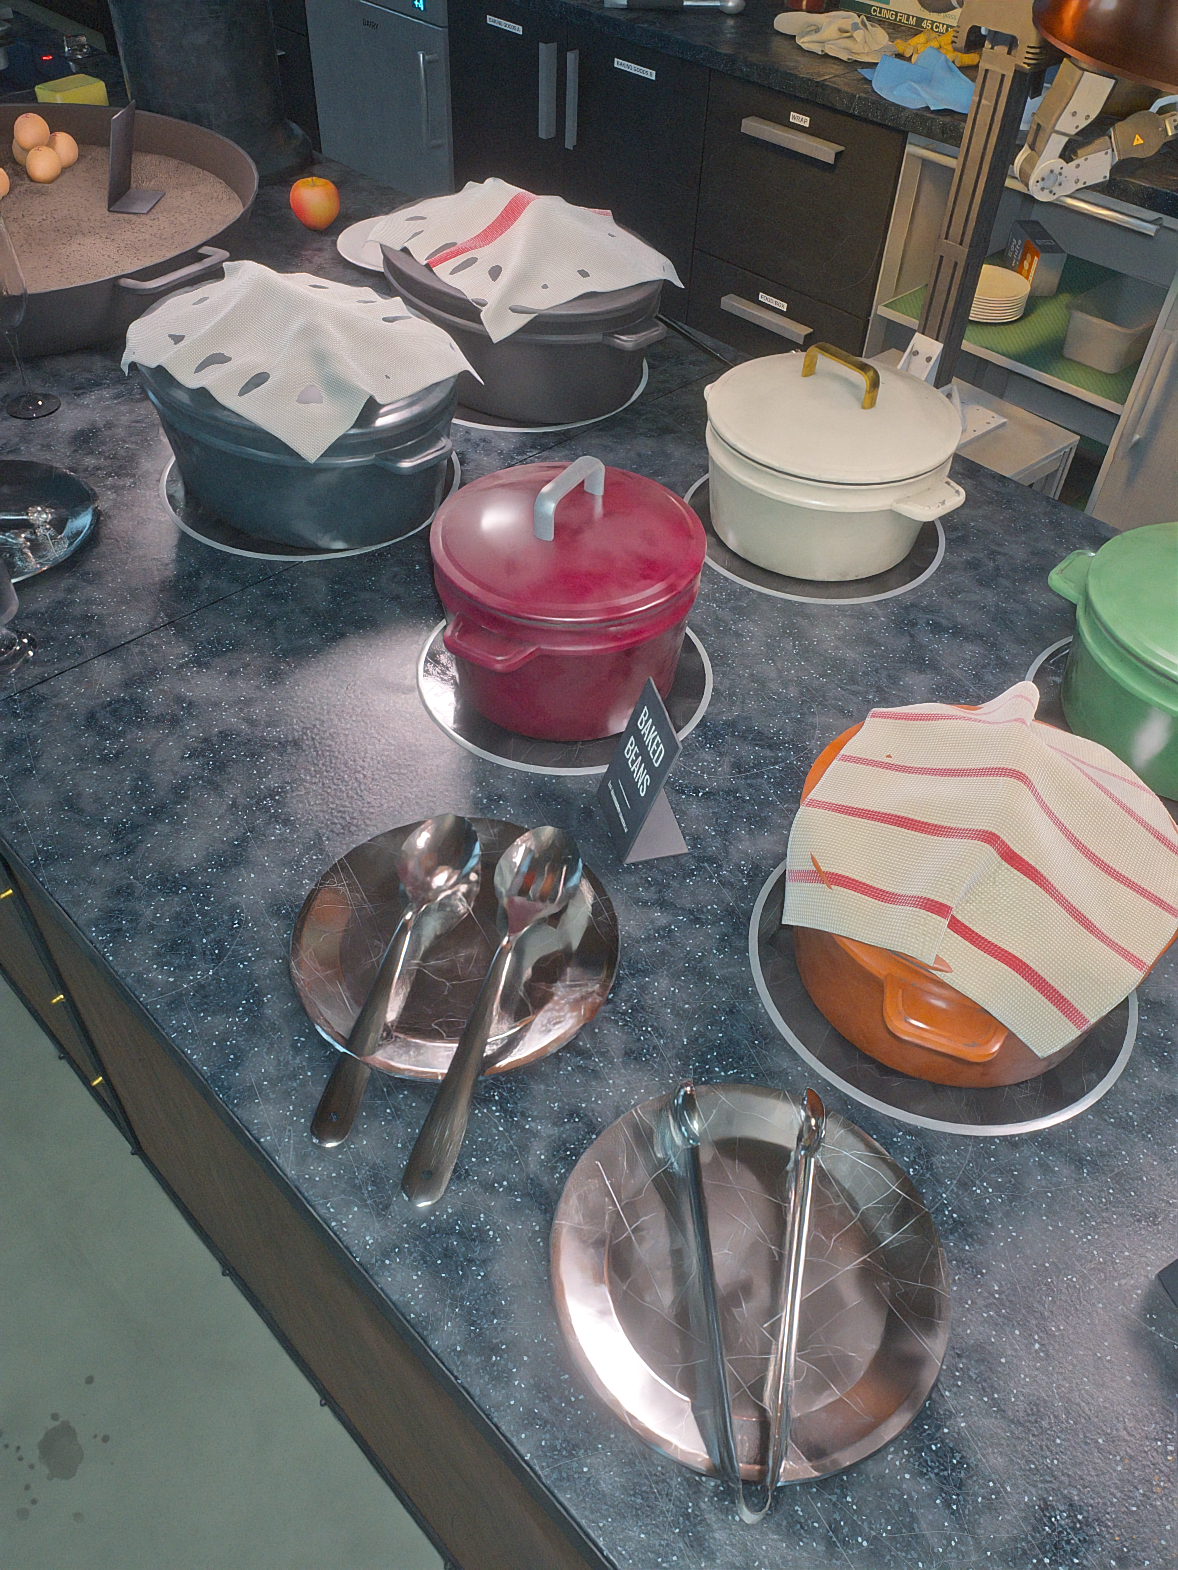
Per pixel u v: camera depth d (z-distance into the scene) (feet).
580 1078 2.565
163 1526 4.519
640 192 9.257
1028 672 3.562
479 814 3.089
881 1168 2.401
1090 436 9.701
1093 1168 2.461
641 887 2.938
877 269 8.128
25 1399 4.808
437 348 3.813
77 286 4.434
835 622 3.702
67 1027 4.883
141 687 3.382
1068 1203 2.406
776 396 3.708
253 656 3.493
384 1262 2.275
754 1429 2.075
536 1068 2.578
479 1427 2.161
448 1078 2.488
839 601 3.770
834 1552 1.969
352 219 5.769
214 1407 4.812
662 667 3.219
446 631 3.013
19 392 4.508
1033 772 2.359
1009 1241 2.347
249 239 5.563
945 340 6.929
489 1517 3.126
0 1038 5.950
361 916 2.832
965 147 6.303
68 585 3.696
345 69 11.079
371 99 11.019
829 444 3.557
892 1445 2.085
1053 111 5.767
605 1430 2.085
